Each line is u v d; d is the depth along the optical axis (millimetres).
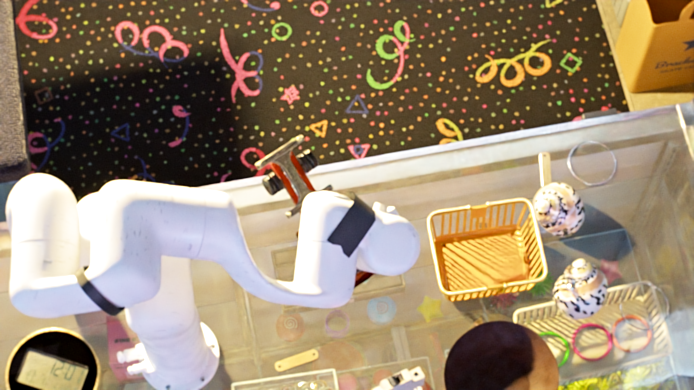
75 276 1715
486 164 2452
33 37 3652
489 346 2299
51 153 3521
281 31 3654
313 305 1827
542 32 3651
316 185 2433
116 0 3693
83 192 3479
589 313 2307
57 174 3498
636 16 3401
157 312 2010
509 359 2302
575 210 2352
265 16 3671
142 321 2016
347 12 3675
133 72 3609
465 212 2326
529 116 3556
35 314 1766
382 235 1837
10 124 2378
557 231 2365
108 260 1703
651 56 3416
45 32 3657
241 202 2421
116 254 1703
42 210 1769
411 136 3535
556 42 3639
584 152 2485
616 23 3662
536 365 2282
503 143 2463
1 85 2407
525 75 3602
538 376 2278
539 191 2379
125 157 3516
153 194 1746
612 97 3577
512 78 3598
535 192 2632
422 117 3556
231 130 3544
